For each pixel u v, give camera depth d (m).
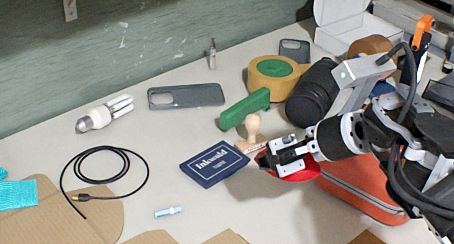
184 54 1.231
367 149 0.650
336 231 0.836
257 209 0.869
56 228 0.814
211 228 0.833
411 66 0.561
